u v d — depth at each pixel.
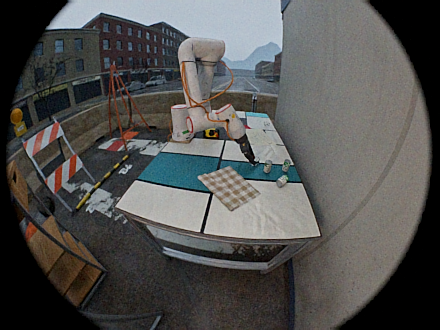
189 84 0.548
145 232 0.554
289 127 1.116
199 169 0.650
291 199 0.484
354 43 0.251
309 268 0.446
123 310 0.367
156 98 2.848
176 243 0.942
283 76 1.244
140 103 2.954
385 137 0.209
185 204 0.473
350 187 0.360
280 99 1.402
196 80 0.558
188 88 0.553
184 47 0.499
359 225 0.263
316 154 0.652
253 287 0.639
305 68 0.733
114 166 1.698
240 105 2.674
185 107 0.787
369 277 0.121
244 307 0.513
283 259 0.486
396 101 0.149
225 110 0.534
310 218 0.397
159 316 0.402
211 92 2.639
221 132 1.024
